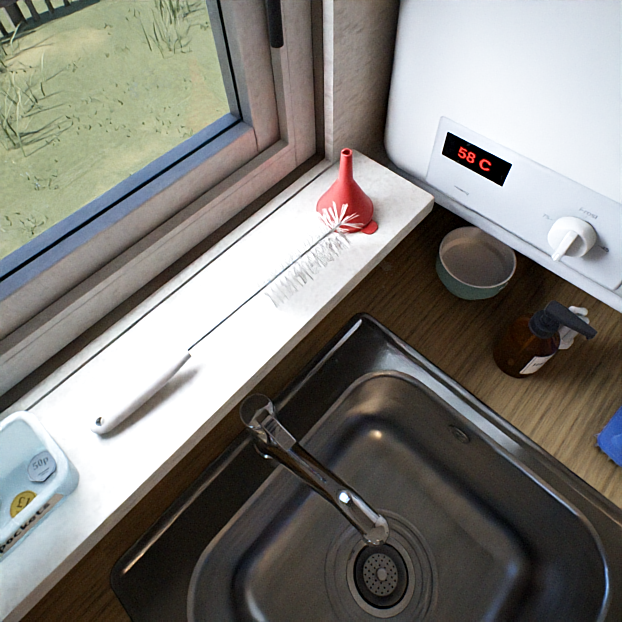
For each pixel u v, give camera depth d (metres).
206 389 0.450
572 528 0.600
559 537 0.637
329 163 0.625
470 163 0.541
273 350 0.471
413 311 0.754
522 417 0.650
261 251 0.544
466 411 0.657
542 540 0.685
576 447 0.624
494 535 0.774
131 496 0.401
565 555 0.630
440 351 0.712
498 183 0.531
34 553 0.376
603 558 0.553
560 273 0.575
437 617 0.718
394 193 0.589
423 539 0.780
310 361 0.708
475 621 0.712
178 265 0.537
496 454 0.636
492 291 0.697
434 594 0.737
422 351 0.713
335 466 0.845
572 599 0.585
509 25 0.413
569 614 0.569
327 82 0.529
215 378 0.456
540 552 0.698
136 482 0.404
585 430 0.637
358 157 0.630
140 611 0.538
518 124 0.469
